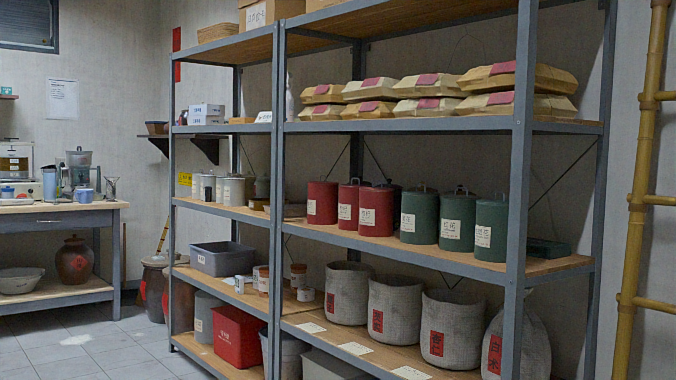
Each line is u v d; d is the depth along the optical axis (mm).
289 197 3179
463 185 2203
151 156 4662
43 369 3139
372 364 1969
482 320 1927
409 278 2290
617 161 1731
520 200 1480
